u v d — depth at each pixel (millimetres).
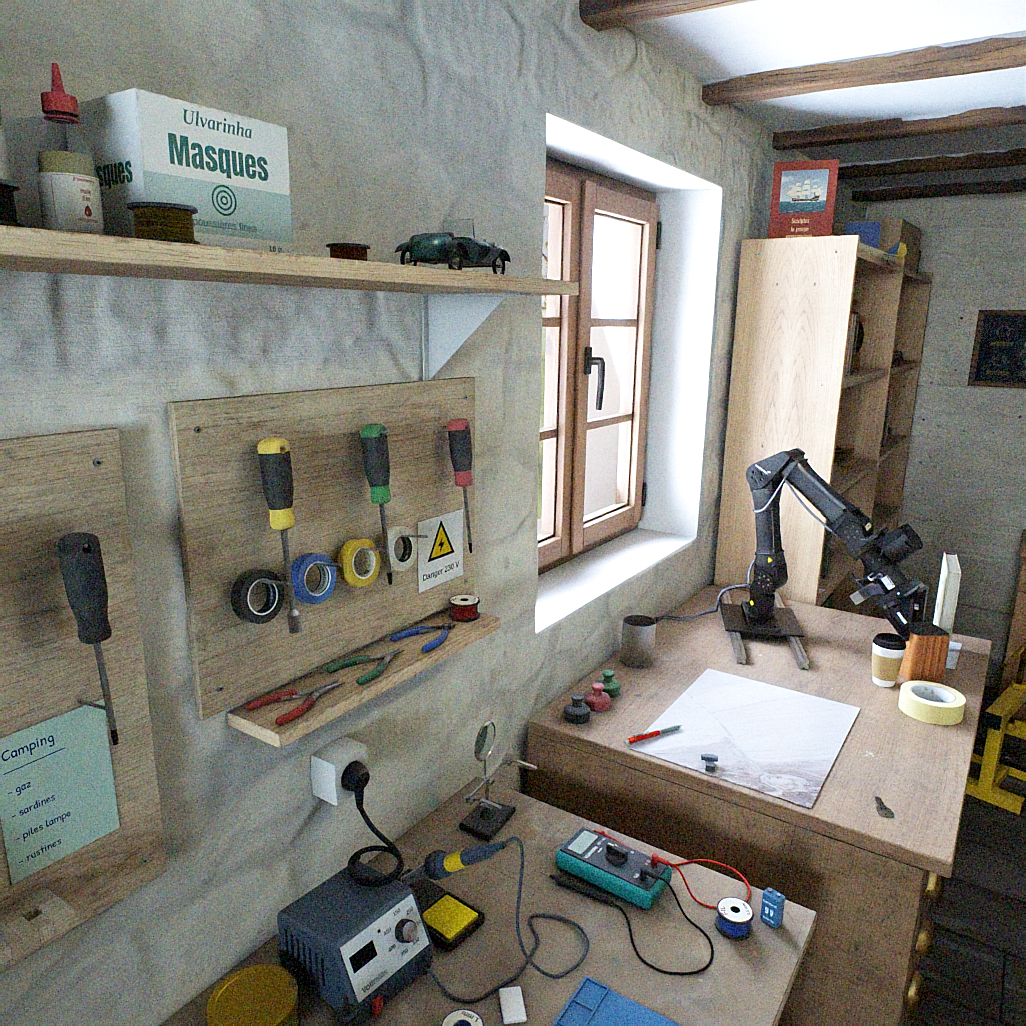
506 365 1321
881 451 2987
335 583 982
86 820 785
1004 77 1743
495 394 1298
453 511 1225
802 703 1603
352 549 1005
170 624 852
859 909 1228
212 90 806
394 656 1088
